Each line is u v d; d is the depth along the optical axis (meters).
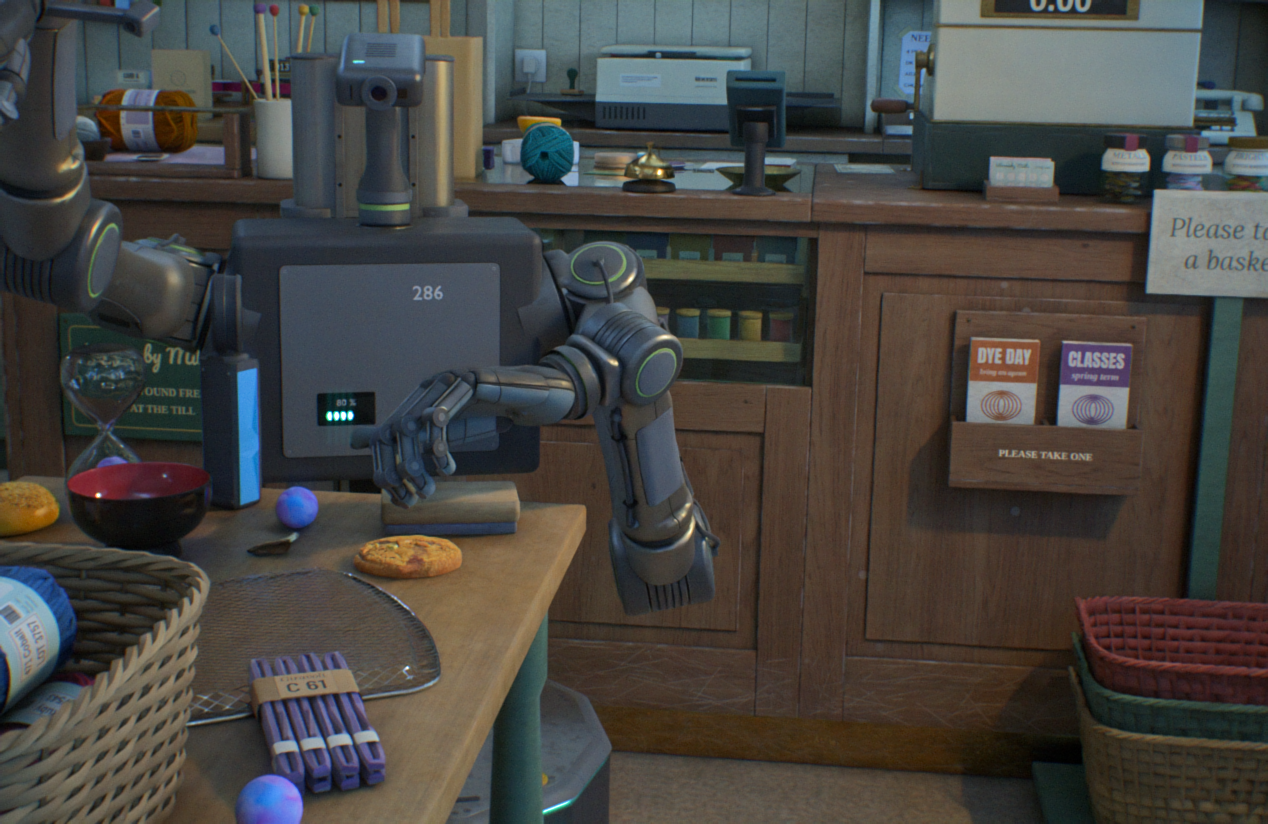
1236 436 2.563
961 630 2.677
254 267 1.955
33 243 1.481
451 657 1.208
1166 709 2.325
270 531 1.489
